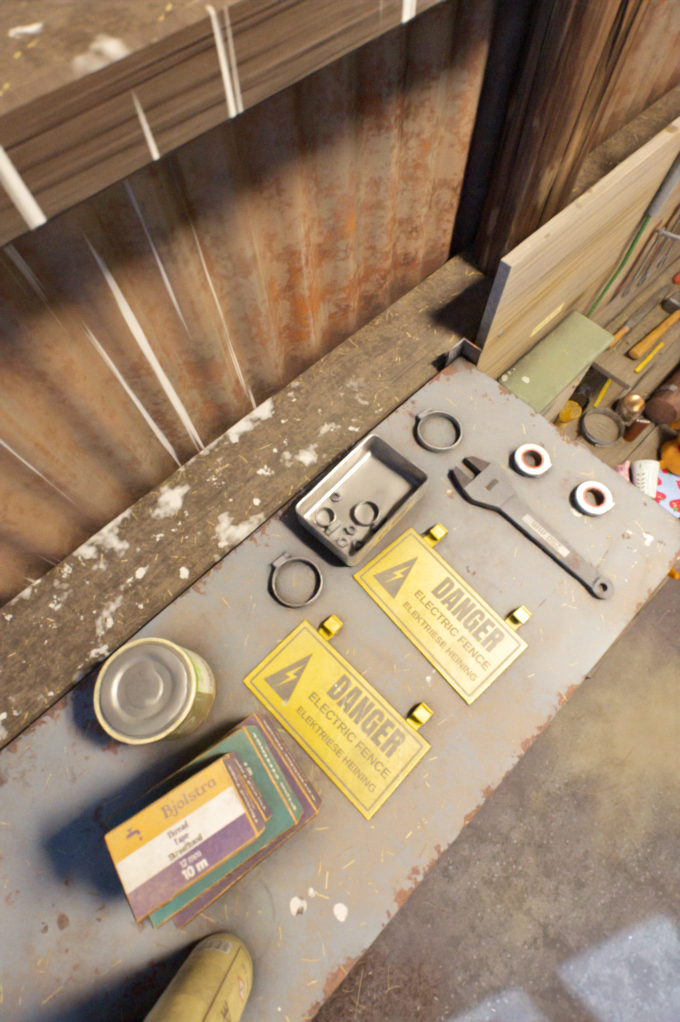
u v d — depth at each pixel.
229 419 0.723
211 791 0.362
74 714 0.559
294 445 0.710
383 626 0.597
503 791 1.969
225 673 0.576
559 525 0.646
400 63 0.511
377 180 0.615
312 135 0.512
